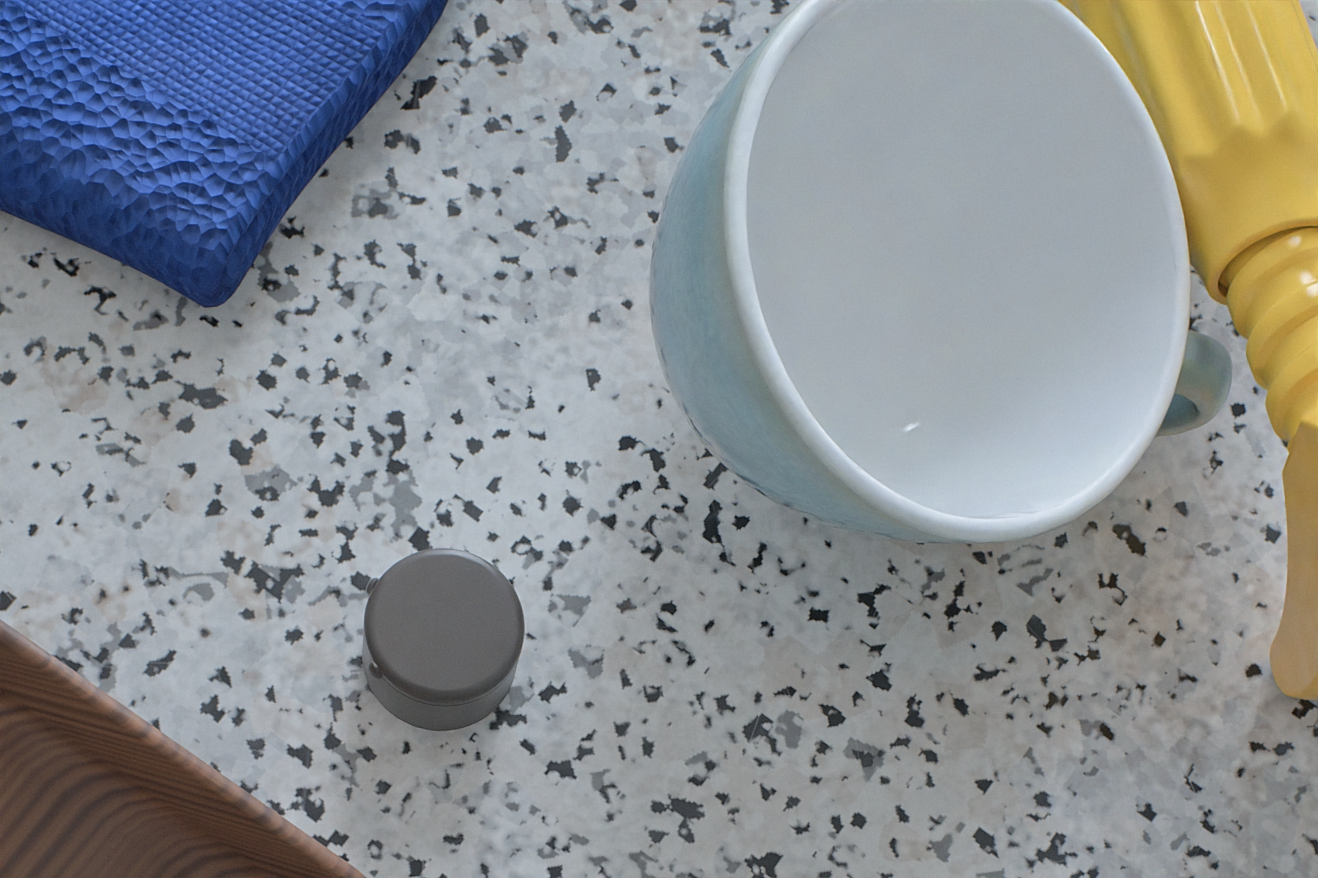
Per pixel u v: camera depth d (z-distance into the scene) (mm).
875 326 425
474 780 414
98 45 409
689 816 416
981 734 424
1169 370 398
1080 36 391
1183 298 399
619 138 439
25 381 419
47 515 415
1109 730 426
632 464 427
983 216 421
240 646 414
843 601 426
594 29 442
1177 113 400
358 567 419
